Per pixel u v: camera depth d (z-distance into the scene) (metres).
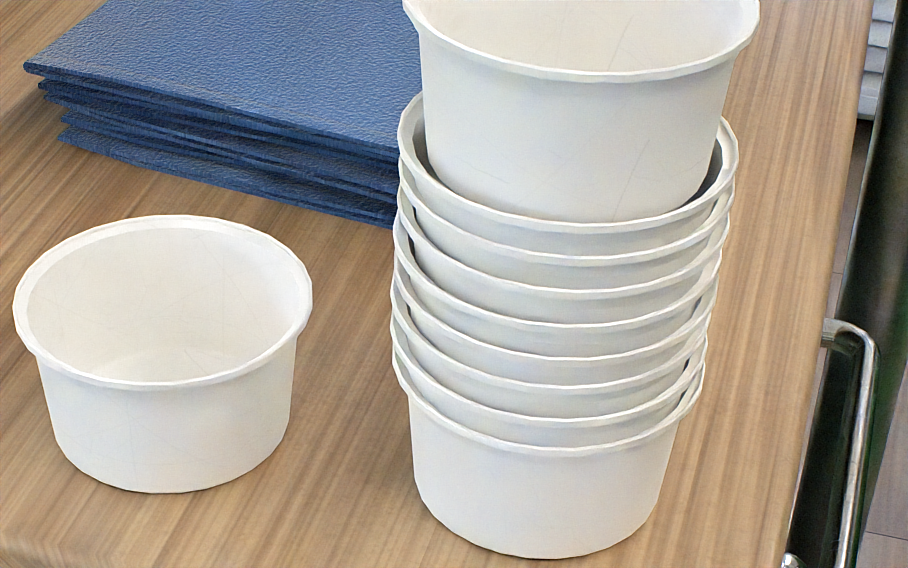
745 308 0.421
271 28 0.479
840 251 2.082
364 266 0.435
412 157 0.315
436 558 0.353
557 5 0.331
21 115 0.495
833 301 2.000
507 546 0.350
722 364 0.404
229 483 0.371
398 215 0.337
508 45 0.334
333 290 0.426
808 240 0.445
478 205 0.300
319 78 0.458
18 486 0.370
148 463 0.360
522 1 0.330
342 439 0.382
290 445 0.381
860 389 0.543
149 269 0.393
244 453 0.367
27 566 0.358
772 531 0.359
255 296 0.389
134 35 0.476
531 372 0.318
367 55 0.468
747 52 0.527
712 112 0.299
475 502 0.346
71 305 0.385
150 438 0.355
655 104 0.286
